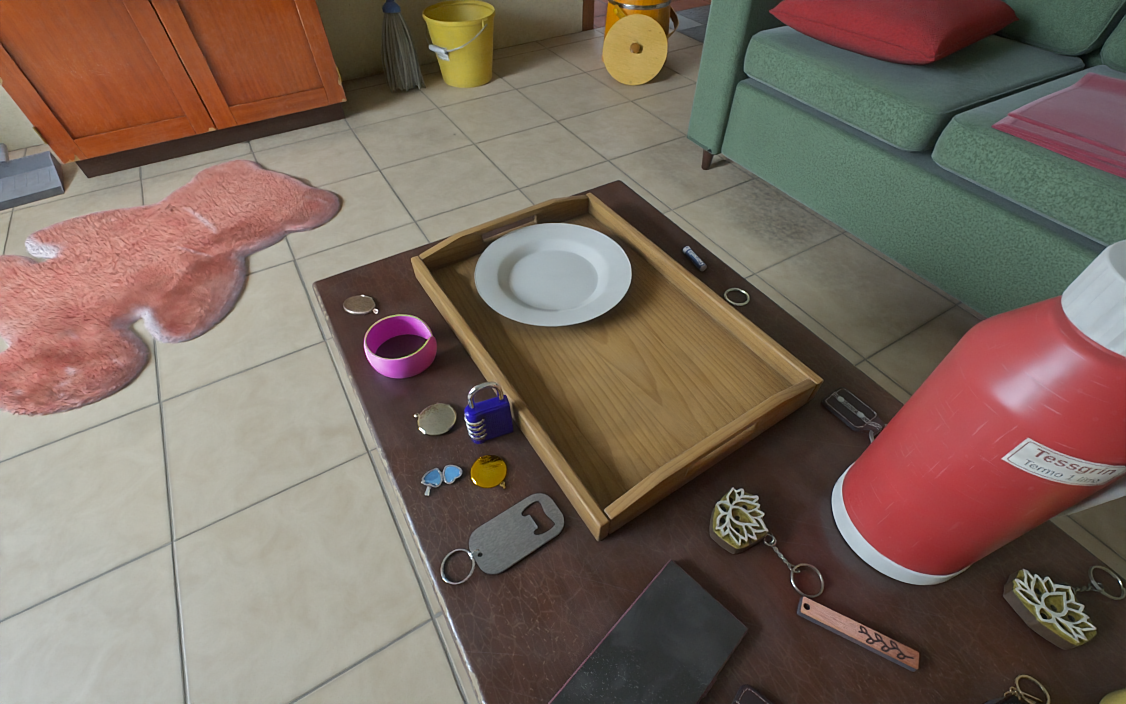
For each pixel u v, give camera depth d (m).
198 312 1.173
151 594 0.794
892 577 0.403
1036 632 0.379
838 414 0.504
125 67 1.464
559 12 2.385
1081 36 1.123
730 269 0.659
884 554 0.394
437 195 1.538
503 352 0.555
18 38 1.324
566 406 0.507
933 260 1.097
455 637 0.382
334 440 0.975
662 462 0.466
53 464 0.944
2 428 0.996
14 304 1.195
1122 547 0.836
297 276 1.293
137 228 1.396
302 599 0.788
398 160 1.677
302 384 1.065
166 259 1.307
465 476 0.467
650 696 0.348
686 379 0.529
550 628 0.384
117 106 1.509
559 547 0.424
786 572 0.410
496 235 0.675
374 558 0.829
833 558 0.417
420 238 1.396
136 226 1.401
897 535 0.374
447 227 1.430
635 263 0.654
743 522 0.424
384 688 0.711
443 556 0.420
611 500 0.442
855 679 0.362
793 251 1.353
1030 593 0.384
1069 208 0.856
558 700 0.347
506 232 0.679
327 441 0.974
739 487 0.459
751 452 0.482
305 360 1.108
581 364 0.543
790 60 1.189
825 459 0.477
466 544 0.426
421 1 2.068
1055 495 0.286
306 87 1.726
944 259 1.077
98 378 1.054
